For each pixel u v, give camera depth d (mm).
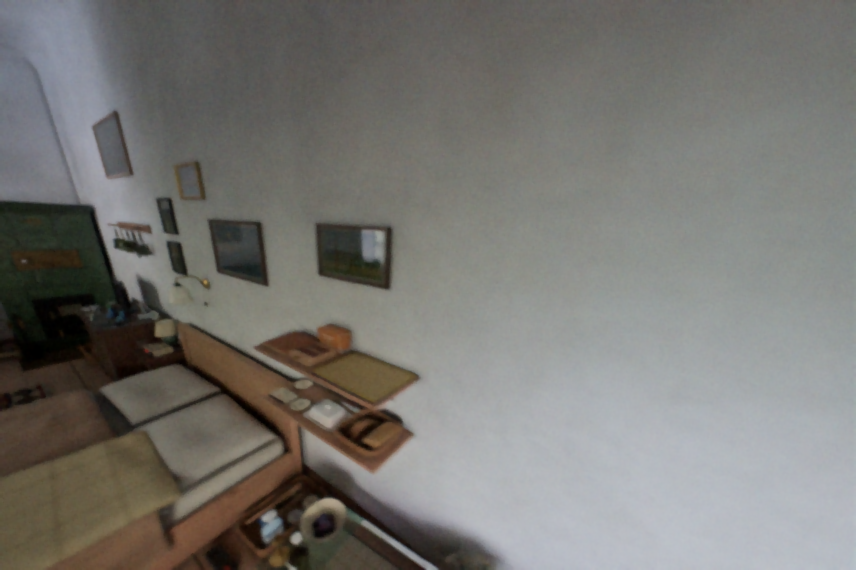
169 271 2232
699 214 522
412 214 863
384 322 1048
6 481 1158
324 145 990
